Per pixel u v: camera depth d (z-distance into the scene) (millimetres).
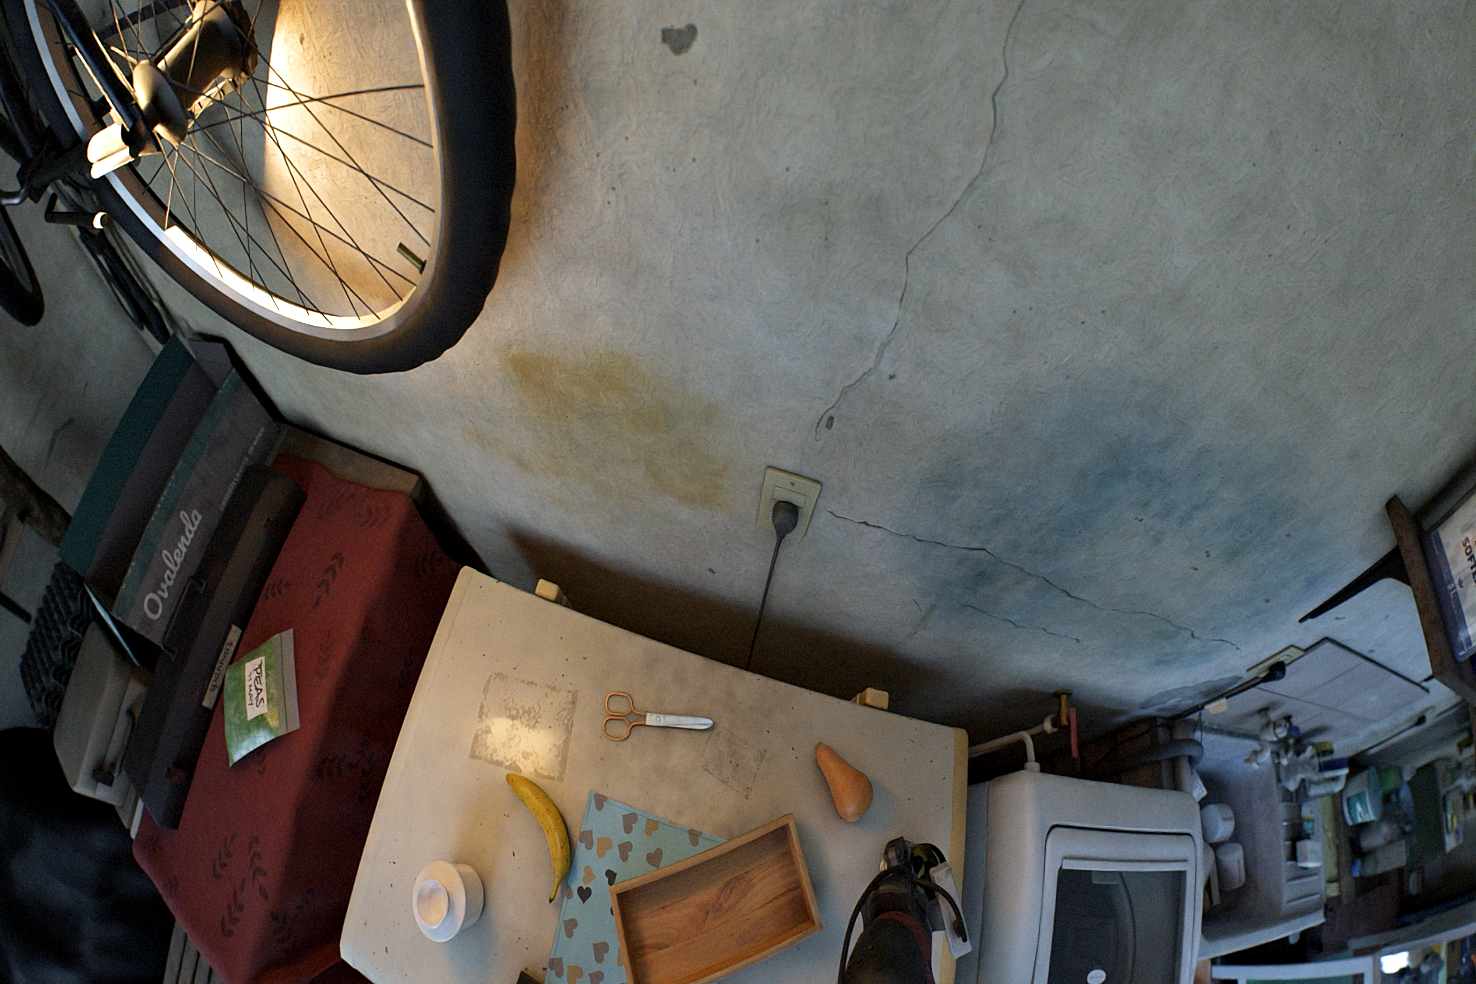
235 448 753
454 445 749
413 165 361
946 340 375
